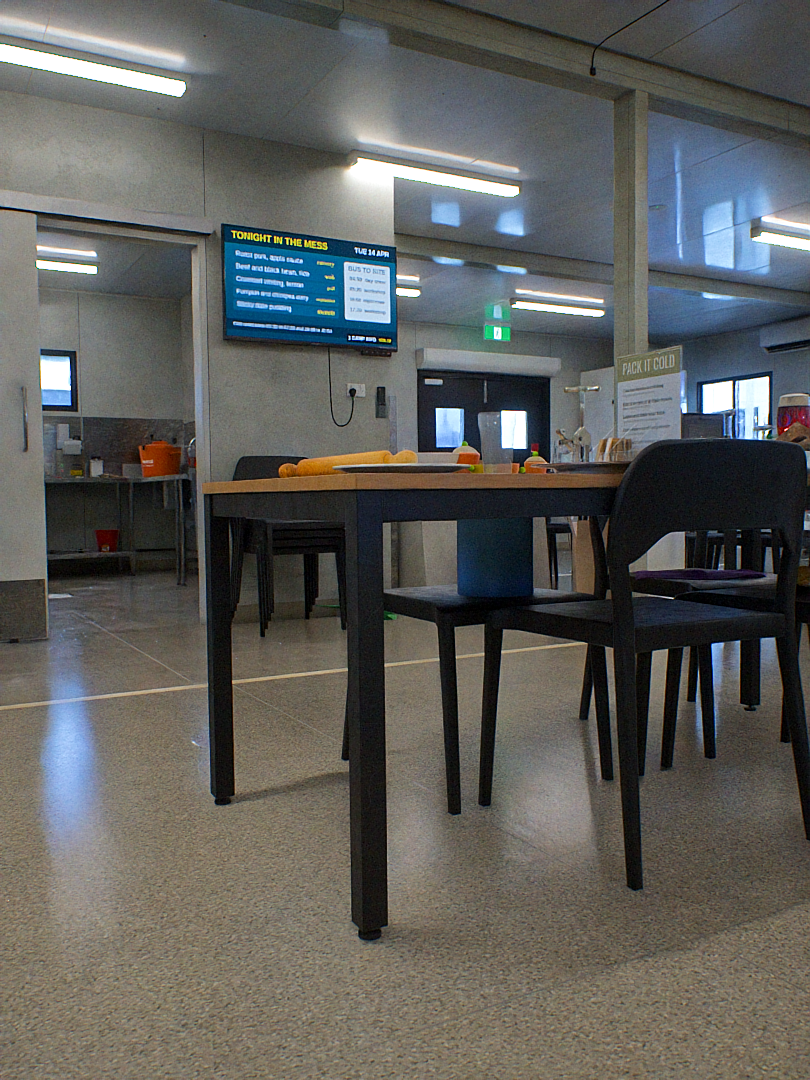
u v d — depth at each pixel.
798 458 1.782
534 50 4.000
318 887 1.661
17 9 3.778
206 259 5.034
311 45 4.108
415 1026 1.222
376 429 5.576
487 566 2.233
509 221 6.782
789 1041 1.179
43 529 4.626
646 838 1.878
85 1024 1.236
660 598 2.154
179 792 2.209
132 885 1.680
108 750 2.588
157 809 2.090
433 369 10.692
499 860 1.774
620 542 1.643
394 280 5.495
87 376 8.869
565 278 8.015
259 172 5.162
